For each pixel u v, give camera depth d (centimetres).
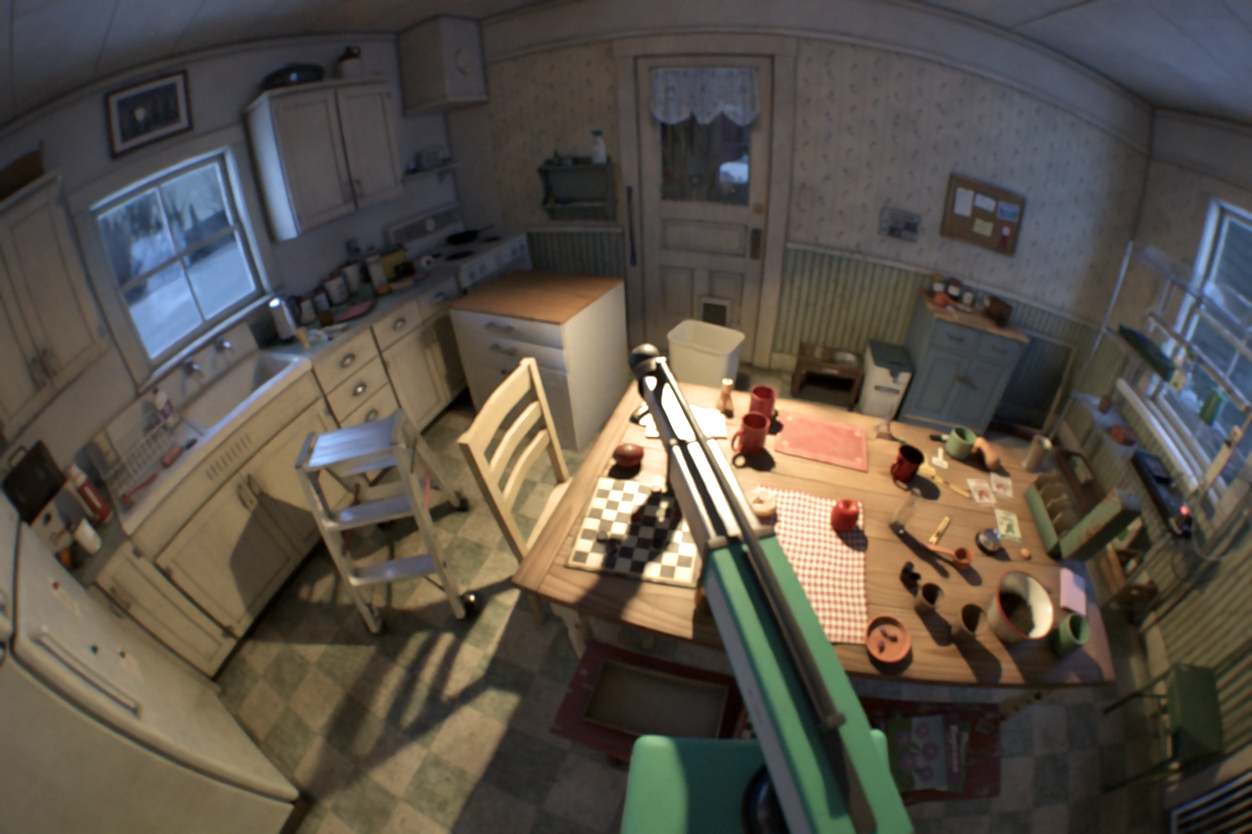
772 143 206.5
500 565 180.7
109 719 30.6
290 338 170.5
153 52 51.8
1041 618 62.7
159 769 38.7
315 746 107.1
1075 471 170.8
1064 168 132.1
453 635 153.0
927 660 67.6
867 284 235.5
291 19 100.3
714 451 65.4
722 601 47.1
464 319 217.5
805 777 28.6
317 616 153.8
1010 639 63.1
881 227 210.5
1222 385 54.0
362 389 189.3
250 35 93.3
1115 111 87.7
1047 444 100.2
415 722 122.6
